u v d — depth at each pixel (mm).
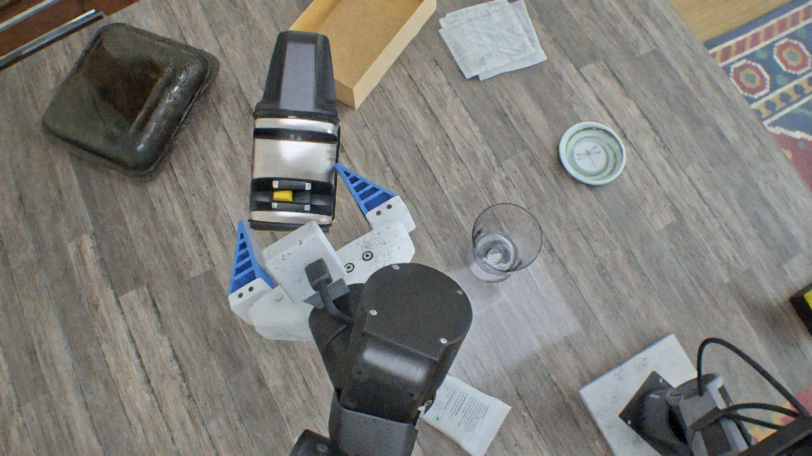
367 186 411
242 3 852
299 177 427
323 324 335
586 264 723
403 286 277
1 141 792
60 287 725
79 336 706
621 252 727
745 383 674
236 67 818
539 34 826
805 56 1650
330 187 448
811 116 1588
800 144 1561
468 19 827
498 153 771
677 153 767
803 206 741
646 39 822
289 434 668
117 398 682
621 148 746
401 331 253
